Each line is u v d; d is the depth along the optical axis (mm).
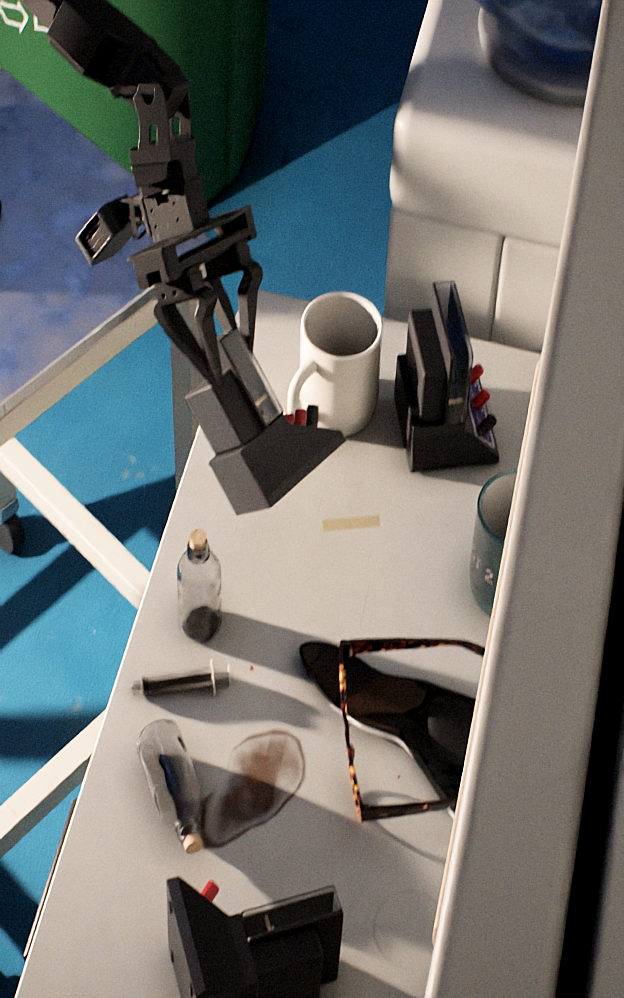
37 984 1342
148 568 2574
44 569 2560
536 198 1701
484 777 224
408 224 1757
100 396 2767
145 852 1418
